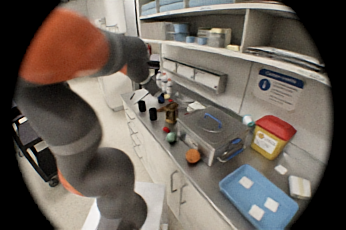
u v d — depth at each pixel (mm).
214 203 542
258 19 514
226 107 1033
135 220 590
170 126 971
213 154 643
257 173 606
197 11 672
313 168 618
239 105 940
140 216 618
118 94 2742
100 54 240
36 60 150
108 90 2597
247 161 713
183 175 727
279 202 519
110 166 419
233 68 888
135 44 454
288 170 648
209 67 1054
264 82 748
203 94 1205
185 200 826
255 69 769
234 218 489
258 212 493
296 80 607
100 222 511
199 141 693
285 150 740
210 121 788
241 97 908
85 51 195
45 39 145
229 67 910
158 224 636
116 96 2738
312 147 619
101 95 3580
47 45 149
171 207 1185
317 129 580
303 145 659
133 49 444
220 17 820
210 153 647
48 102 244
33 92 223
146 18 1142
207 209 619
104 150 455
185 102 1212
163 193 771
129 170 464
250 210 503
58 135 258
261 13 508
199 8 633
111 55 333
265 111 797
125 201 499
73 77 218
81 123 279
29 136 1220
